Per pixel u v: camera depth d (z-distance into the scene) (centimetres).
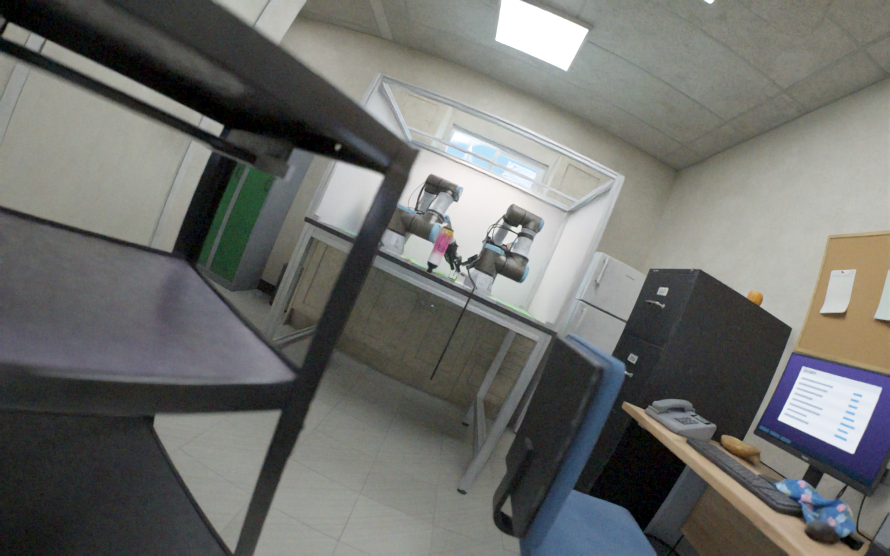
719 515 109.9
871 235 96.6
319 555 95.8
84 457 61.2
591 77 255.1
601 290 263.2
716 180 245.4
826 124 136.0
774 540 47.0
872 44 84.5
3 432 48.5
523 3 203.8
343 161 63.0
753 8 118.9
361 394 231.6
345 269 54.0
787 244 152.1
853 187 112.3
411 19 279.4
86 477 56.9
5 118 66.5
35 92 74.0
